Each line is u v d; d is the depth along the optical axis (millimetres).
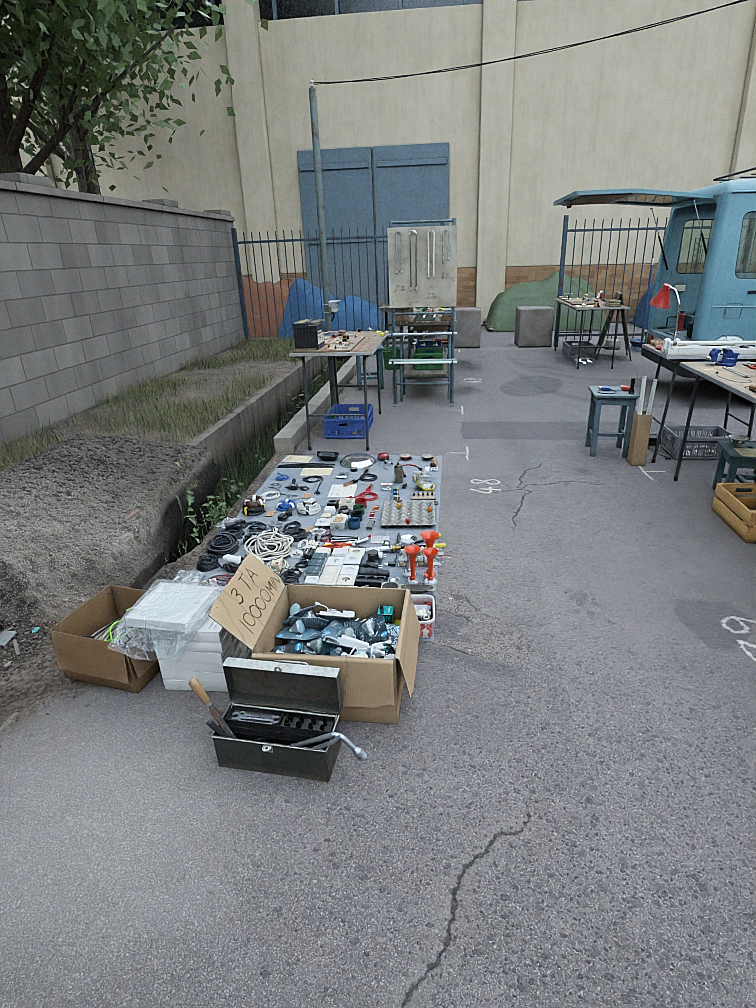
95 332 5187
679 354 3479
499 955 1174
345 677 1703
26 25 4449
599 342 7712
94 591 2382
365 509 3302
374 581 2505
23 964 1175
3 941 1218
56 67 5154
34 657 2144
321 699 1700
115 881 1341
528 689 1906
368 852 1396
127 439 3698
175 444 3728
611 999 1092
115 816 1505
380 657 1842
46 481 2979
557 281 10221
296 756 1572
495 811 1489
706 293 4714
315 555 2715
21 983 1142
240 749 1603
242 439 4946
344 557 2722
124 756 1693
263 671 1693
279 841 1430
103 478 3114
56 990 1130
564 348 7955
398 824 1464
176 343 6759
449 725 1772
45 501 2770
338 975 1150
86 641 1900
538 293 10289
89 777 1624
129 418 4602
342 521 3059
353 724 1788
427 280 5098
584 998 1096
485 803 1513
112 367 5467
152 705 1889
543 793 1534
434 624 2257
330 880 1334
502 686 1924
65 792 1578
